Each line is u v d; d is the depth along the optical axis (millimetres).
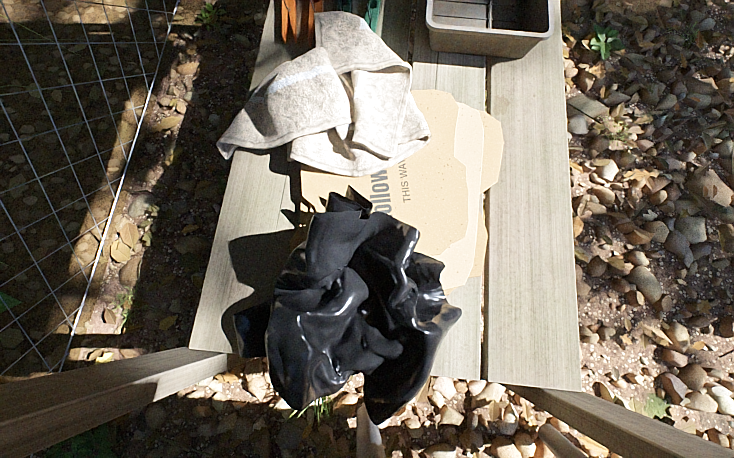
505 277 384
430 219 383
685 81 739
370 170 392
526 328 369
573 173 671
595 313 617
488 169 415
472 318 372
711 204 640
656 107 731
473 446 533
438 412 568
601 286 630
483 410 573
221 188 544
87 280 576
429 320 309
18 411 160
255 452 545
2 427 146
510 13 481
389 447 533
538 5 444
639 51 770
